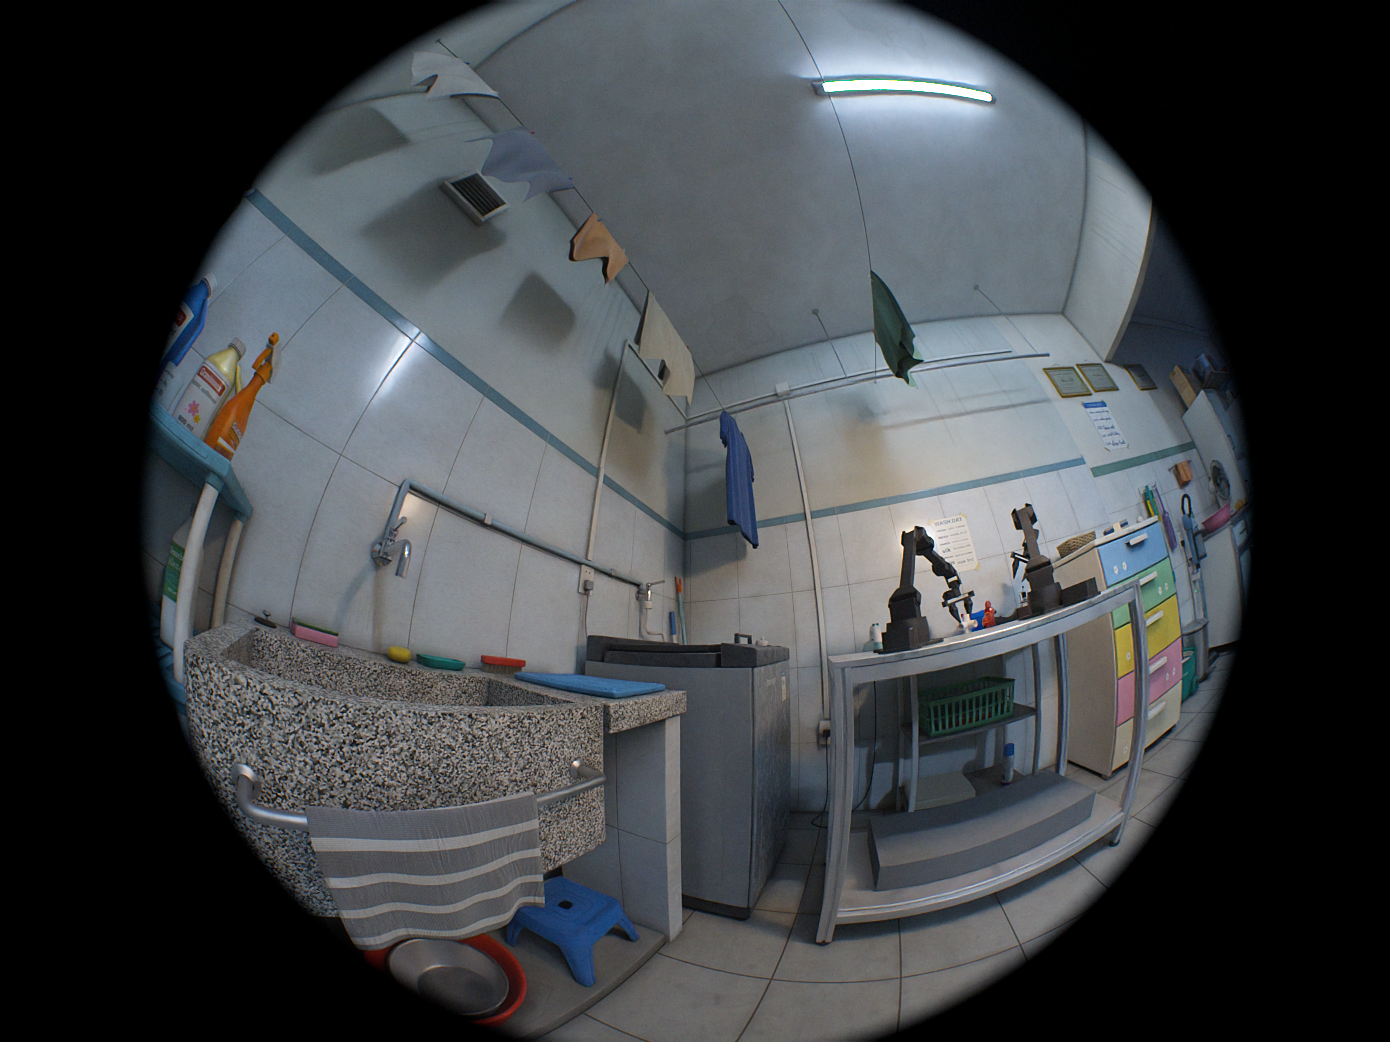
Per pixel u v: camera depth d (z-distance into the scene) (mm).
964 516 1330
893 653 591
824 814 1033
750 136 875
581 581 1124
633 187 1171
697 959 256
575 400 1277
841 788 485
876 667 575
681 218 1378
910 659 552
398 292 520
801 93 574
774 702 885
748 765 646
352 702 147
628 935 307
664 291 1864
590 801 357
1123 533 540
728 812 603
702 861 549
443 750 211
